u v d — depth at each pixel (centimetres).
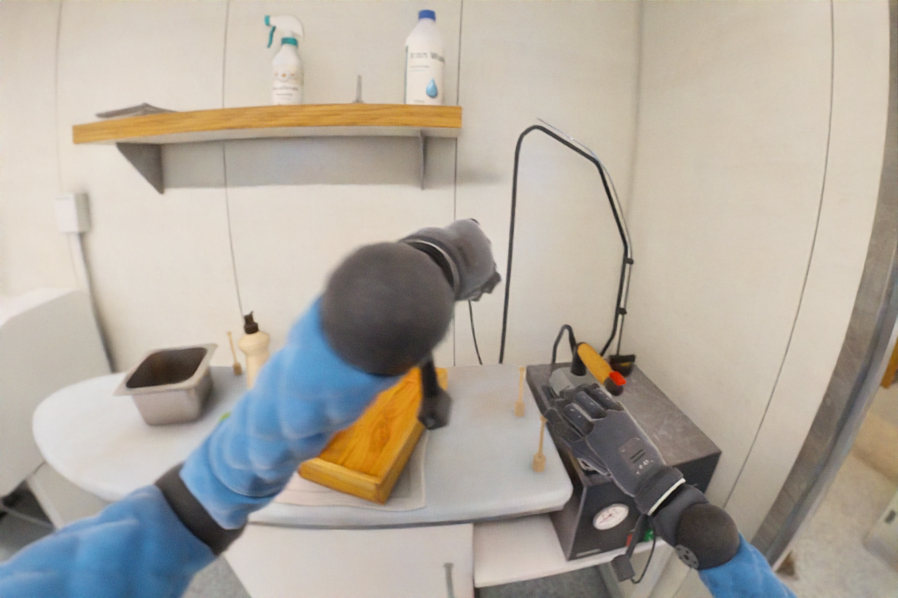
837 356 37.3
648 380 77.5
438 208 85.2
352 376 16.5
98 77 58.5
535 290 95.2
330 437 19.0
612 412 39.4
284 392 16.5
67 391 46.8
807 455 39.3
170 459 40.8
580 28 80.9
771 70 46.7
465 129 81.9
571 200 91.2
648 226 85.9
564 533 54.7
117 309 72.7
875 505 101.8
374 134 74.6
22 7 45.5
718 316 61.5
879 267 32.0
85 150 61.7
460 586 51.9
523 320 96.7
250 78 68.9
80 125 45.9
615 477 35.3
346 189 79.8
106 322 72.5
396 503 42.2
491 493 45.4
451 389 70.9
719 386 59.9
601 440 37.0
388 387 18.1
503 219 88.9
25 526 60.7
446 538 47.7
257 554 42.4
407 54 64.4
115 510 13.6
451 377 75.3
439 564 49.2
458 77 79.1
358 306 14.6
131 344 75.6
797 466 40.5
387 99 76.8
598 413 39.5
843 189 37.0
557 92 83.9
